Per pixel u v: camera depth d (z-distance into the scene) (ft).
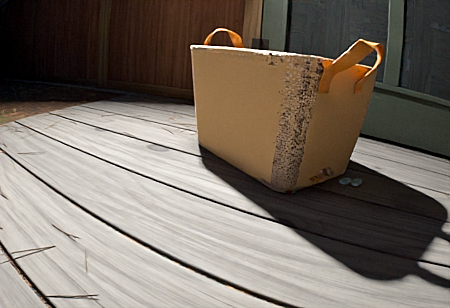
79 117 2.729
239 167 1.753
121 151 1.937
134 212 1.249
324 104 1.328
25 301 0.649
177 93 3.855
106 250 0.977
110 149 1.957
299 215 1.321
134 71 4.157
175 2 3.493
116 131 2.352
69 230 1.051
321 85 1.240
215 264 0.976
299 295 0.836
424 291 0.772
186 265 0.977
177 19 3.553
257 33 2.988
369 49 1.121
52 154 1.779
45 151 1.818
